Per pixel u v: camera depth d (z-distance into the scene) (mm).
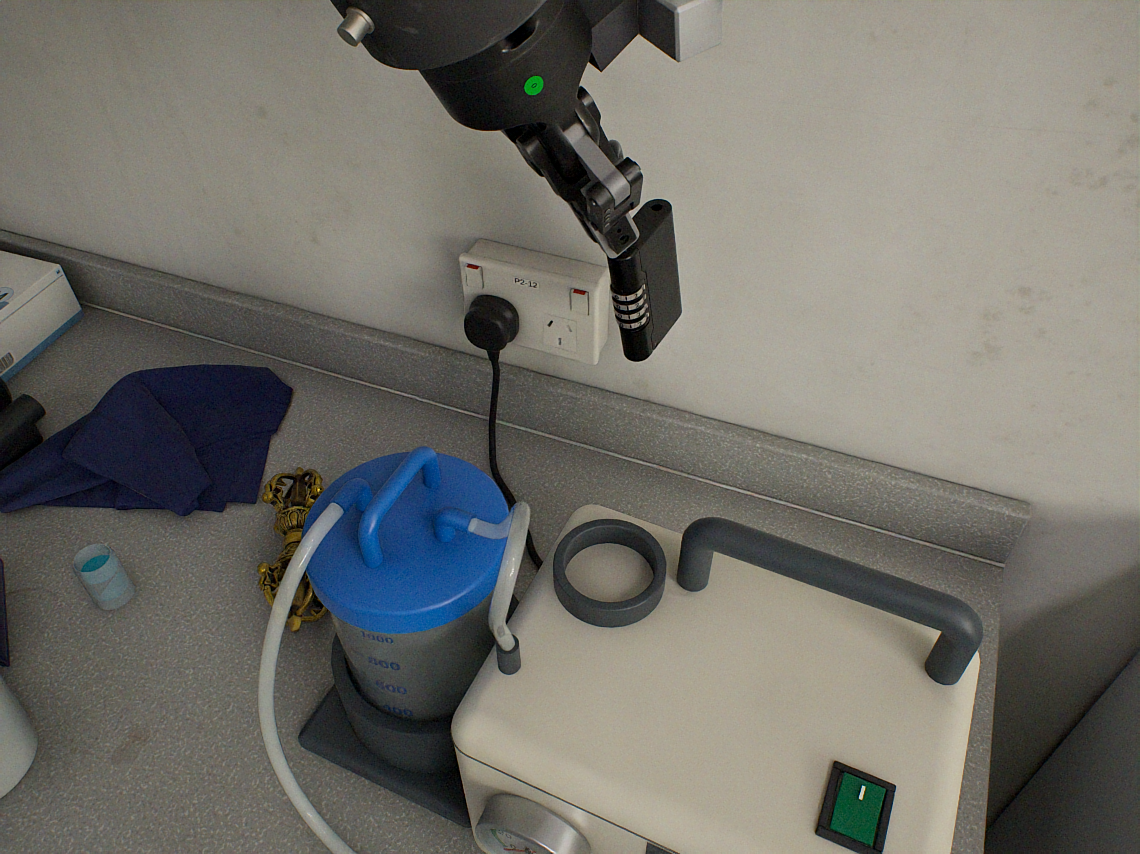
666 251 547
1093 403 605
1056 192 523
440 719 541
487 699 448
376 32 338
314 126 700
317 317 842
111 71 742
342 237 770
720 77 552
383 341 817
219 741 611
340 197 740
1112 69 470
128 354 898
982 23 479
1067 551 699
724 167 591
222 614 682
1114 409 602
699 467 767
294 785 589
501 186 670
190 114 741
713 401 735
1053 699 822
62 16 722
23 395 737
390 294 795
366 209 738
